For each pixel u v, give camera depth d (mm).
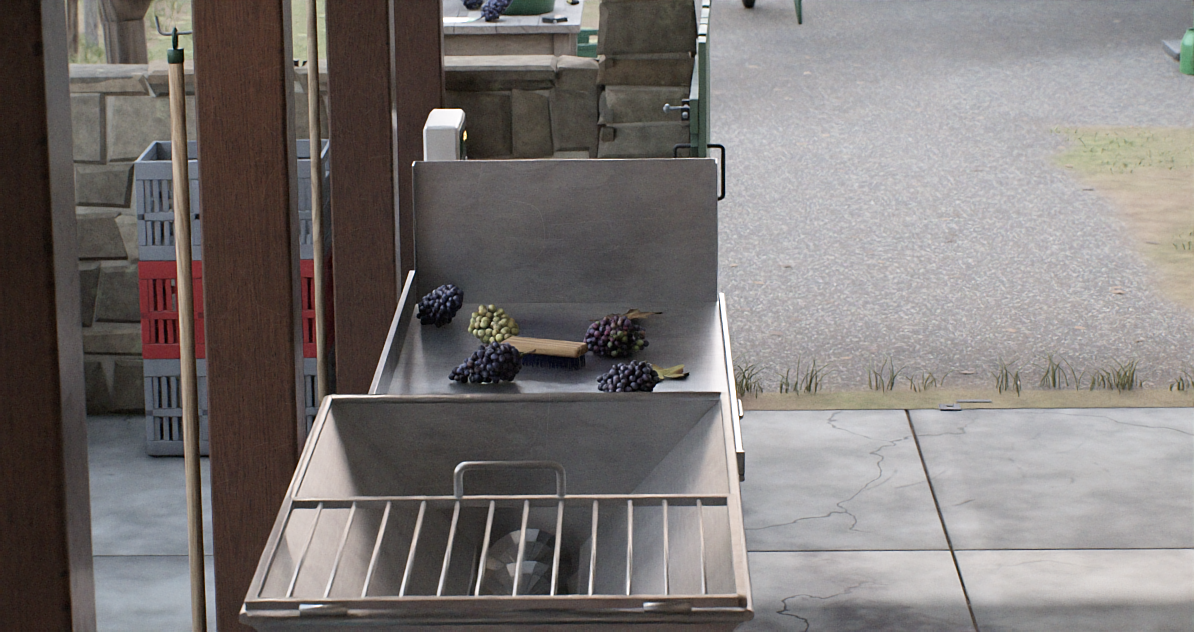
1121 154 13022
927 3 17785
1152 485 8263
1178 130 13570
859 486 8292
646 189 6423
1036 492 8214
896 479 8351
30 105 2919
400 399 4232
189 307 5015
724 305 6349
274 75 4870
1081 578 7501
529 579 4020
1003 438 8737
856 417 8979
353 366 7063
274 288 4944
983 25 16871
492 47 11734
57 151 2980
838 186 12416
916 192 12272
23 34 2905
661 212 6433
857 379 9399
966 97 14519
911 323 10101
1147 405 9056
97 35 16478
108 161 8959
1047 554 7689
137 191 8491
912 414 9002
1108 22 16918
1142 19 17015
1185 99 14377
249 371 4974
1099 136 13451
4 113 2921
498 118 8891
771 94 14683
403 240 8766
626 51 8822
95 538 7929
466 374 5807
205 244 4931
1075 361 9579
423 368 5945
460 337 6187
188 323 5020
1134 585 7443
